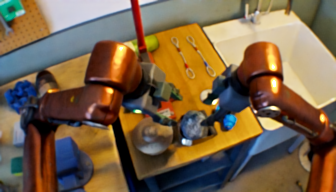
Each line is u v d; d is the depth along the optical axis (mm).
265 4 1213
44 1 824
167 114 879
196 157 802
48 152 532
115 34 1082
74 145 783
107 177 780
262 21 1207
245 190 1560
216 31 1177
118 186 762
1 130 899
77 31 995
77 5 897
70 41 1022
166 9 1062
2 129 902
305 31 1193
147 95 479
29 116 579
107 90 380
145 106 476
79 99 399
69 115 425
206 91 932
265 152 1697
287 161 1639
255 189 1556
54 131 632
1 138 878
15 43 887
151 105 495
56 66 1070
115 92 387
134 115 904
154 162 802
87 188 761
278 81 423
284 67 1421
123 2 962
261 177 1598
